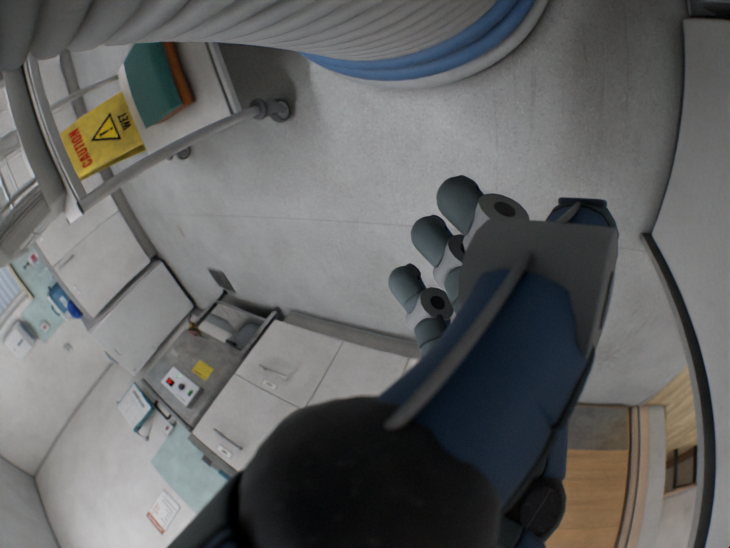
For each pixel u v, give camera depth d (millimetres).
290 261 1240
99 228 1562
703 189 238
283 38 202
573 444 890
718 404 121
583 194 544
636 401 855
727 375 123
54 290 1359
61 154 258
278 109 692
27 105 194
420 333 158
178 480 1155
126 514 851
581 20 310
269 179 967
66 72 995
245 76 721
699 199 254
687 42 158
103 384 1838
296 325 1469
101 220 1571
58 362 1475
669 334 588
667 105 300
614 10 251
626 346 722
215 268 1689
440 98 571
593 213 60
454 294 137
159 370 1307
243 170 993
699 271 254
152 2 75
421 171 715
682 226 318
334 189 876
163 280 2128
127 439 1378
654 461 579
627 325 675
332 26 187
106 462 1168
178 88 550
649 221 474
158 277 2079
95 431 1391
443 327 152
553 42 375
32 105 206
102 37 76
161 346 2193
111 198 1628
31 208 247
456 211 122
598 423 911
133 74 514
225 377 1239
